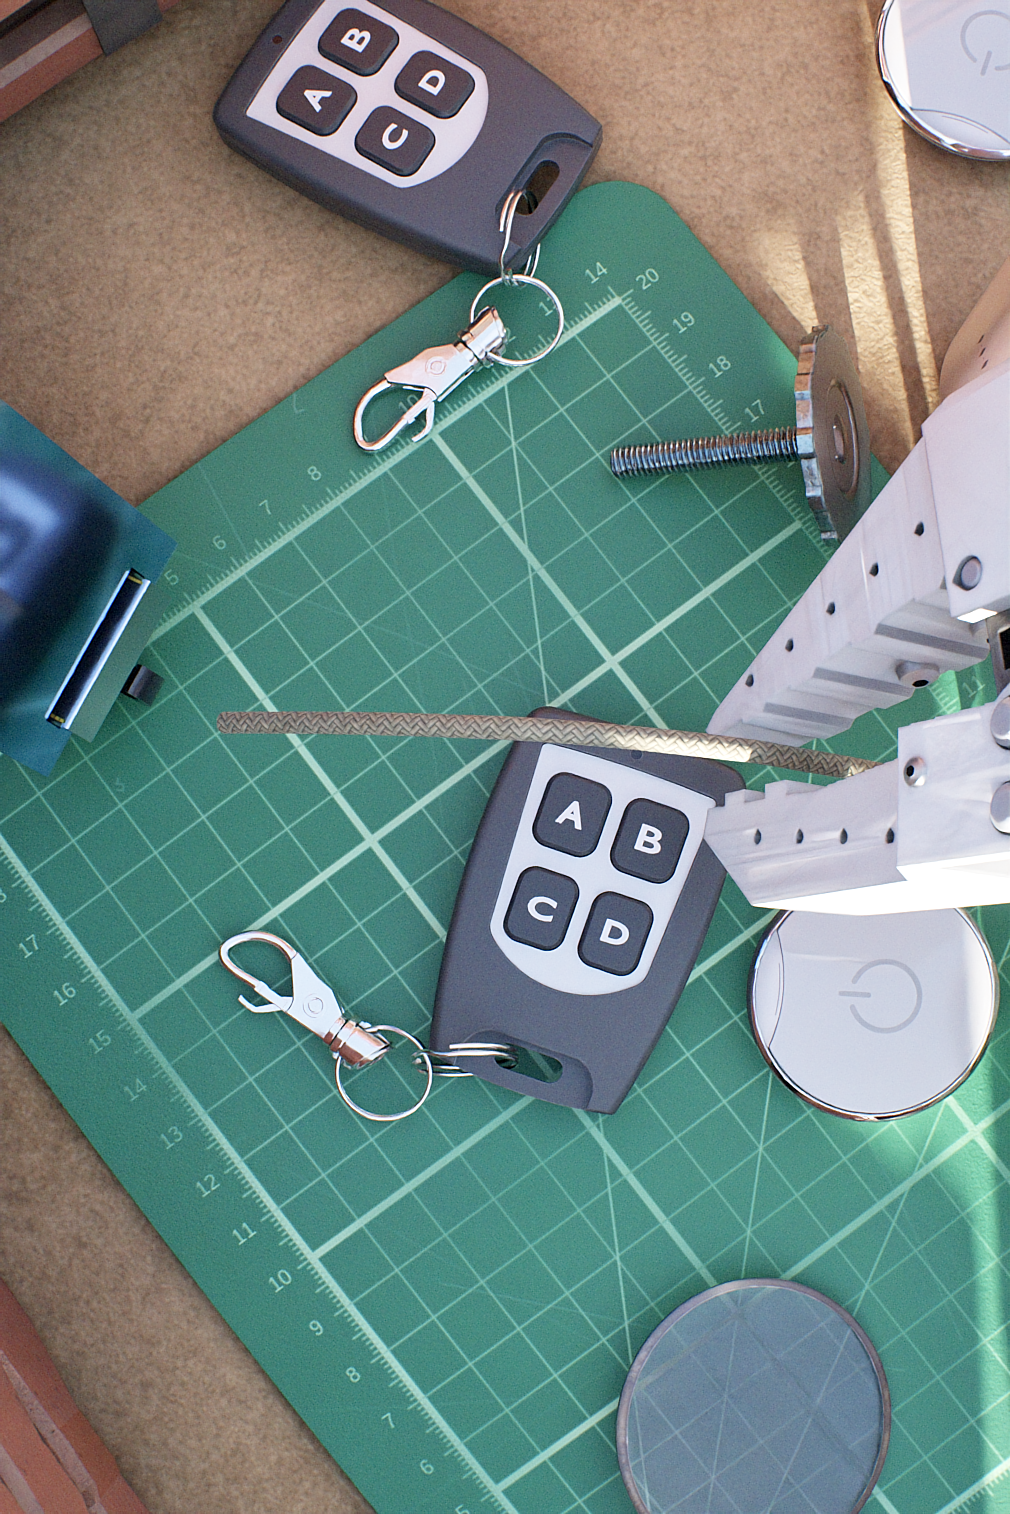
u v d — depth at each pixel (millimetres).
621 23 392
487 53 376
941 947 362
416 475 380
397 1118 363
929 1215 366
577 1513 360
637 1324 364
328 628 377
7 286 386
